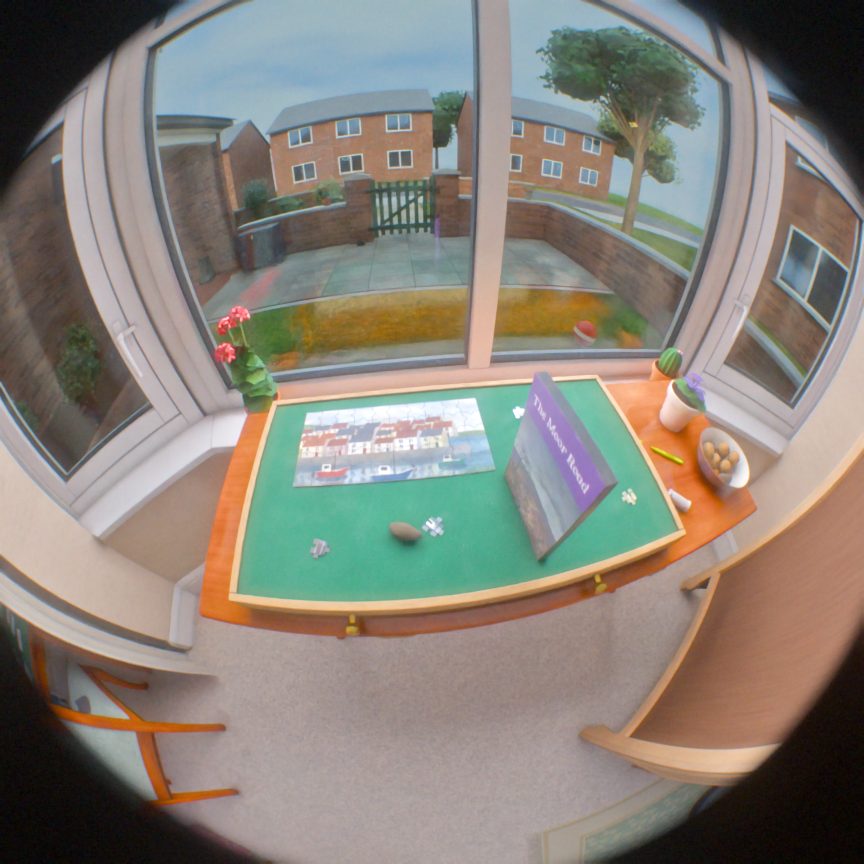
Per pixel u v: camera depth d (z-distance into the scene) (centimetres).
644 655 68.6
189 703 49.4
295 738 52.2
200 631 75.0
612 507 37.8
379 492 41.0
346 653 79.5
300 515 38.2
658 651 67.9
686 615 74.8
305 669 73.4
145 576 61.6
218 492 78.8
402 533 35.0
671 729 24.6
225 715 51.5
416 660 78.9
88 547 39.9
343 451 45.7
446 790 40.5
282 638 80.5
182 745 30.5
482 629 86.2
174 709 43.8
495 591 30.9
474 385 55.3
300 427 49.4
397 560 34.3
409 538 35.0
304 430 48.7
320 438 47.5
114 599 42.7
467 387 55.2
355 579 32.5
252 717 54.5
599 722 53.5
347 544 35.6
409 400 53.4
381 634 31.7
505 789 38.8
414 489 41.4
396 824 26.3
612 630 79.2
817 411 40.6
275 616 32.0
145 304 47.4
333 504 39.6
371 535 36.6
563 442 25.4
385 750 53.4
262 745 46.2
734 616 40.2
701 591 80.0
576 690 65.4
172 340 56.4
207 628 76.8
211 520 80.7
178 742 30.8
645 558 36.0
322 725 58.3
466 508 39.2
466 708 65.7
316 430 48.7
